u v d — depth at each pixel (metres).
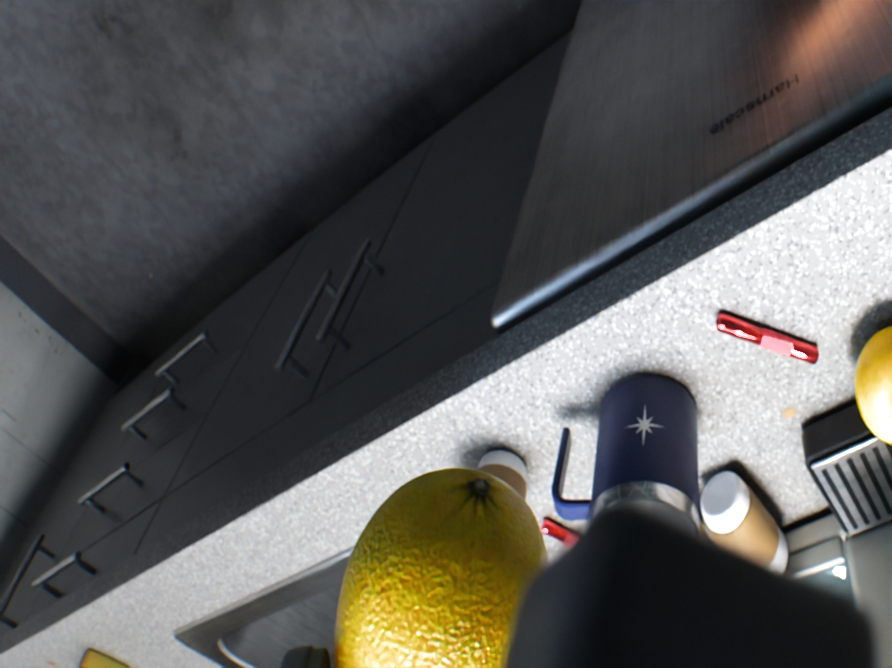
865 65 0.481
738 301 0.472
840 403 0.543
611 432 0.479
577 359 0.497
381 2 1.217
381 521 0.155
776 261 0.453
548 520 0.611
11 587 0.971
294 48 1.252
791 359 0.510
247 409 0.892
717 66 0.616
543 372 0.503
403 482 0.574
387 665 0.142
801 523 0.645
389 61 1.284
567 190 0.629
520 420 0.533
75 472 1.342
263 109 1.320
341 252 1.088
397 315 0.784
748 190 0.465
